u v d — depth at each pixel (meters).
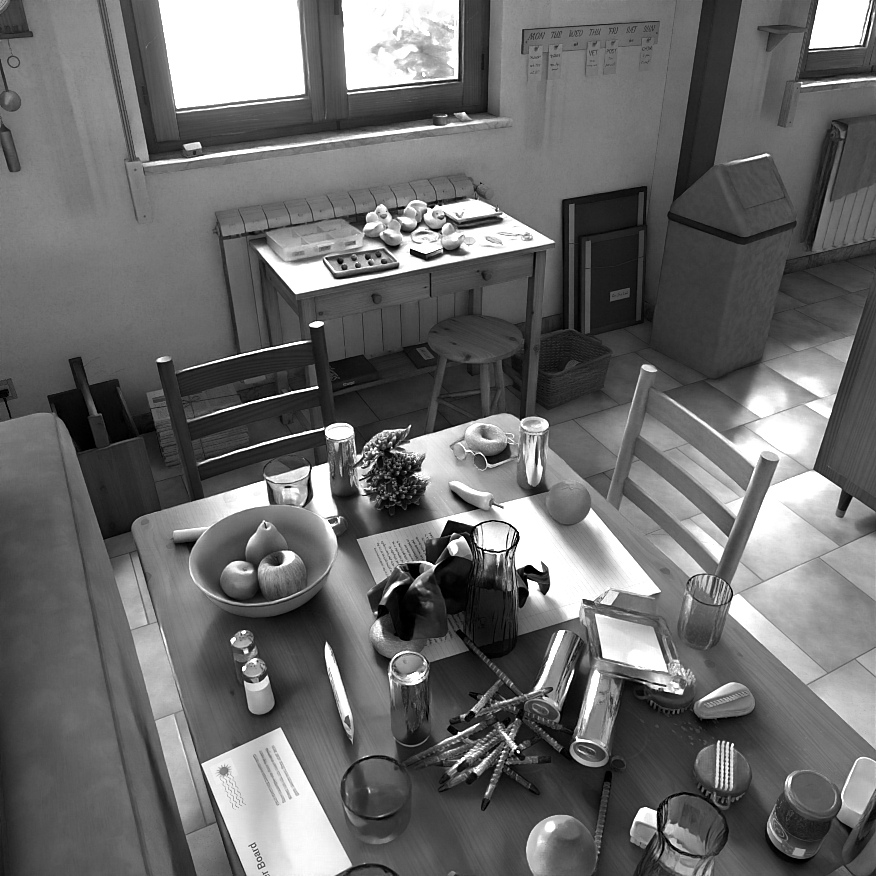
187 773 1.829
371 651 1.175
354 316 3.031
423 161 2.969
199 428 1.747
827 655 2.107
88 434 2.718
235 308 2.796
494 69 2.961
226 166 2.650
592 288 3.540
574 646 1.118
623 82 3.189
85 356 2.755
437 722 1.073
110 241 2.600
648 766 1.015
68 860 0.865
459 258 2.519
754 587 2.320
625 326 3.704
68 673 1.083
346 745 1.044
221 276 2.837
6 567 1.257
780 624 2.200
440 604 1.153
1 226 2.426
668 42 3.189
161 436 2.737
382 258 2.454
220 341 2.962
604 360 3.158
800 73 3.709
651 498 1.673
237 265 2.717
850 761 1.016
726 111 3.507
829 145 3.849
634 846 0.928
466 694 1.111
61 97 2.325
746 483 1.420
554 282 3.553
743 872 0.900
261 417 1.815
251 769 1.012
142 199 2.531
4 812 0.927
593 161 3.318
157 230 2.652
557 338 3.314
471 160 3.058
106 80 2.358
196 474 1.768
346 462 1.429
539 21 2.893
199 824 1.725
